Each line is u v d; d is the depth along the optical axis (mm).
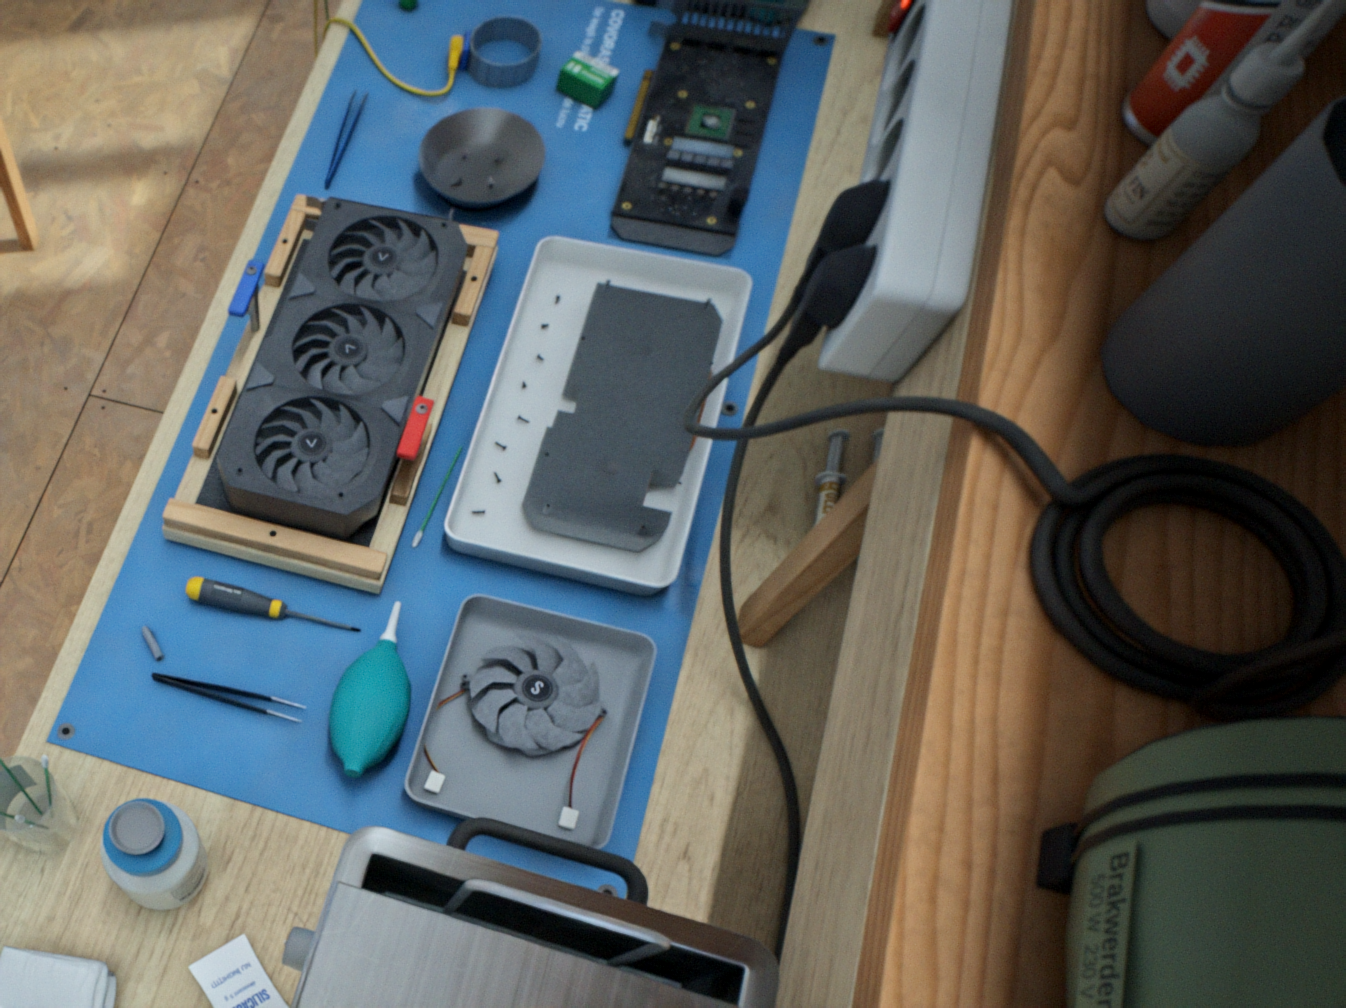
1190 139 367
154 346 1891
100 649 675
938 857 333
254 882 615
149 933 610
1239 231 326
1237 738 261
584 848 385
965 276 430
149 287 1937
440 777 617
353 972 344
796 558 568
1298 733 252
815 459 679
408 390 649
